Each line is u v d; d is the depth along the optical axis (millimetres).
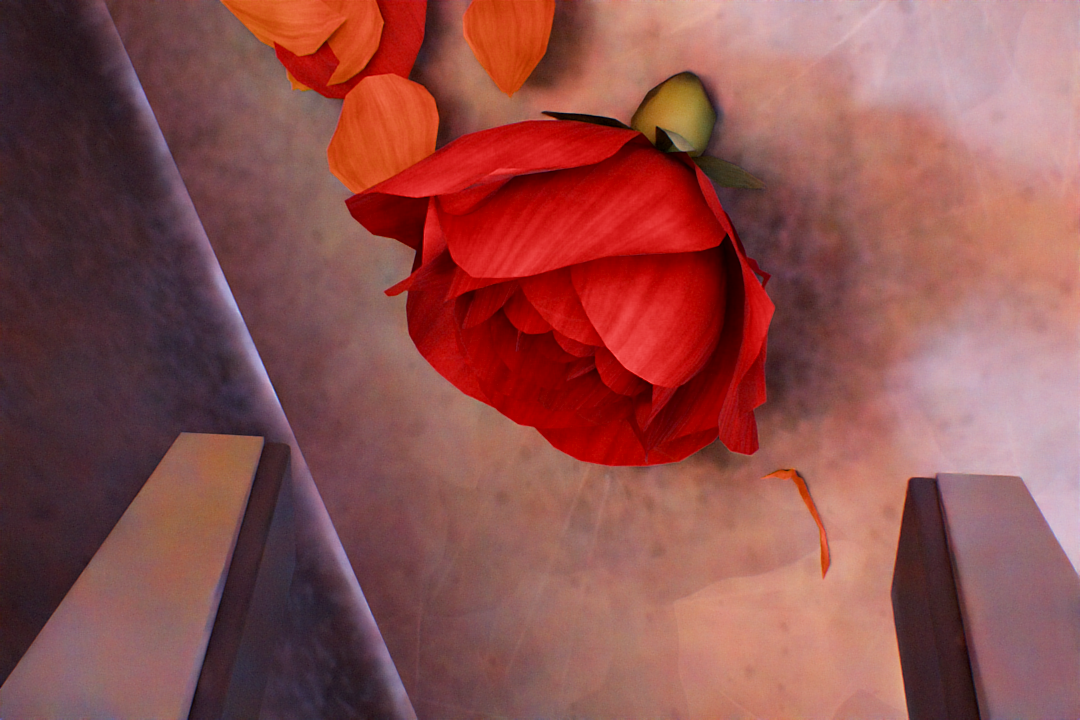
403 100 201
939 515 144
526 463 202
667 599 196
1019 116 178
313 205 211
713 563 194
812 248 187
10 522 175
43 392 187
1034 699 126
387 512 209
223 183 215
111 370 197
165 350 206
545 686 202
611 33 195
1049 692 126
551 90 198
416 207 187
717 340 178
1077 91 176
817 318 188
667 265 173
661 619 196
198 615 131
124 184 214
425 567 207
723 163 185
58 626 130
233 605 134
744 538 192
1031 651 130
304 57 206
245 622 133
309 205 211
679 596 195
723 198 191
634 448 195
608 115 195
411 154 200
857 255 185
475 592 205
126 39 220
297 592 207
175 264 215
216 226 216
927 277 183
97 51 219
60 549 179
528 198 174
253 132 213
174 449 148
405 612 209
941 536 142
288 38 206
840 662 189
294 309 212
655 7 193
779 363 189
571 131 176
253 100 213
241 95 214
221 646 131
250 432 212
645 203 171
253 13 206
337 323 210
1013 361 180
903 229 183
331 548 211
